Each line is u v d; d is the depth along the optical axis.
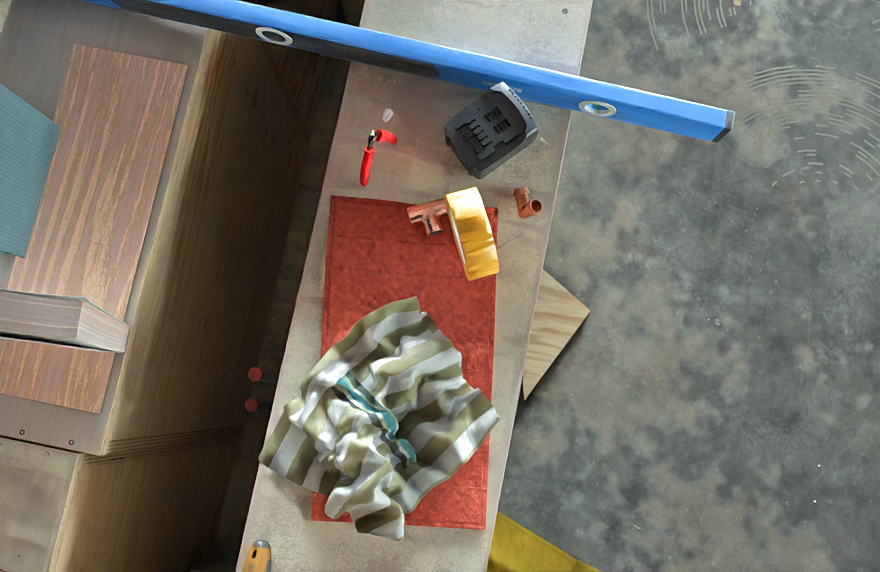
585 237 2.139
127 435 1.204
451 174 1.165
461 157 1.123
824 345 2.100
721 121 1.116
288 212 1.994
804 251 2.133
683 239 2.138
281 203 1.899
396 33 1.193
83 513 1.166
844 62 2.202
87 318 1.002
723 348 2.100
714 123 1.116
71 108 1.176
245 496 2.052
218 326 1.576
